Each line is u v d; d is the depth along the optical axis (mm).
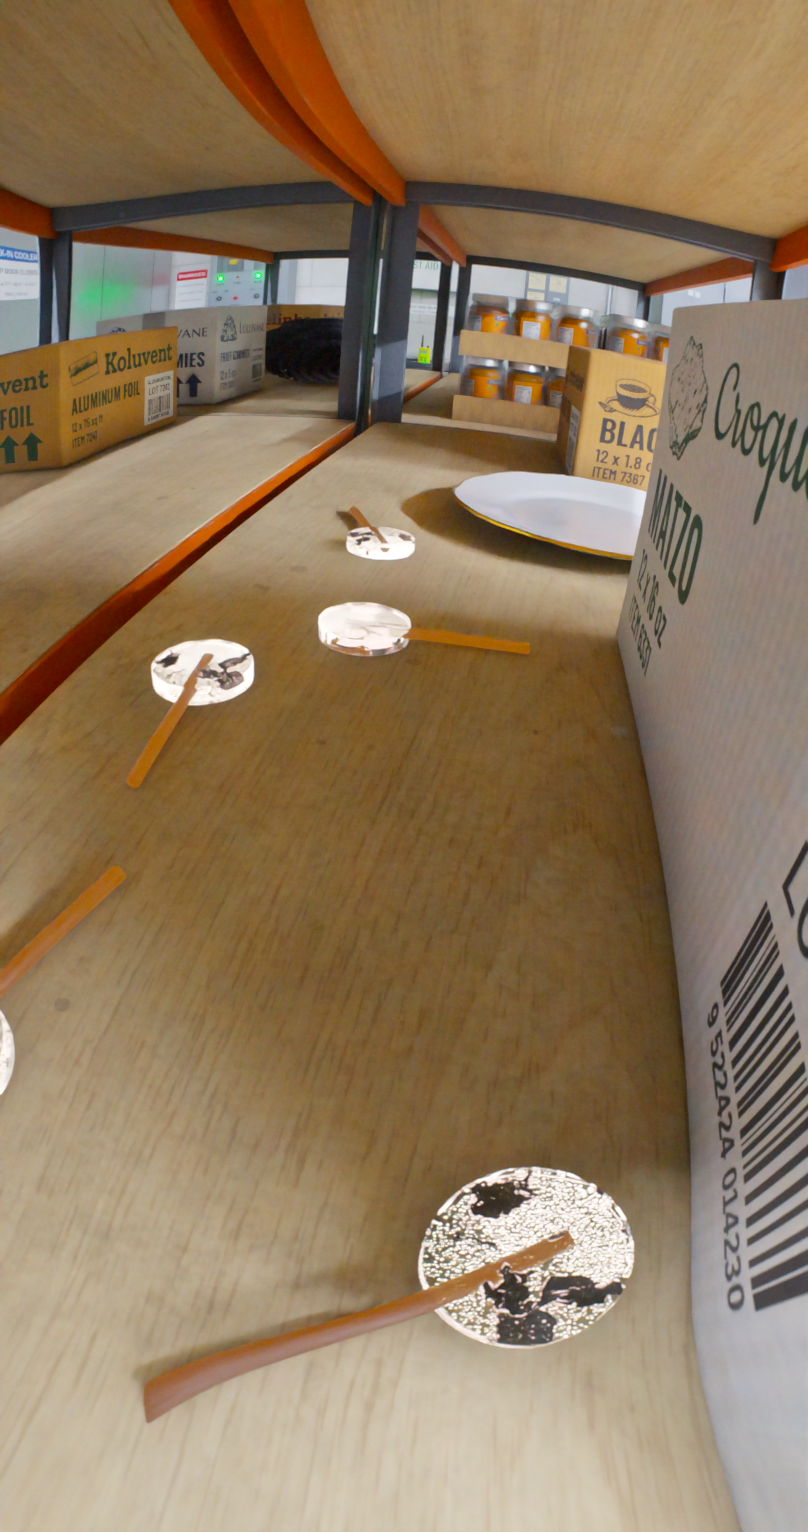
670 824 244
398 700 336
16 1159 139
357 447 834
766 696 168
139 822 253
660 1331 116
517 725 326
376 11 360
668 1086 178
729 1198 123
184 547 514
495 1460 98
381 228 859
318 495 629
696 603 241
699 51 375
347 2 357
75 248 2145
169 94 472
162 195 796
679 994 199
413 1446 98
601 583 492
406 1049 187
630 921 231
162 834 249
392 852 252
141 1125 158
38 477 708
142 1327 111
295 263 3064
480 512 541
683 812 230
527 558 521
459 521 587
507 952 218
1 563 471
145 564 466
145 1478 94
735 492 202
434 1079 179
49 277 892
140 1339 108
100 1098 162
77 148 591
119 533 523
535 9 349
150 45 417
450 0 348
